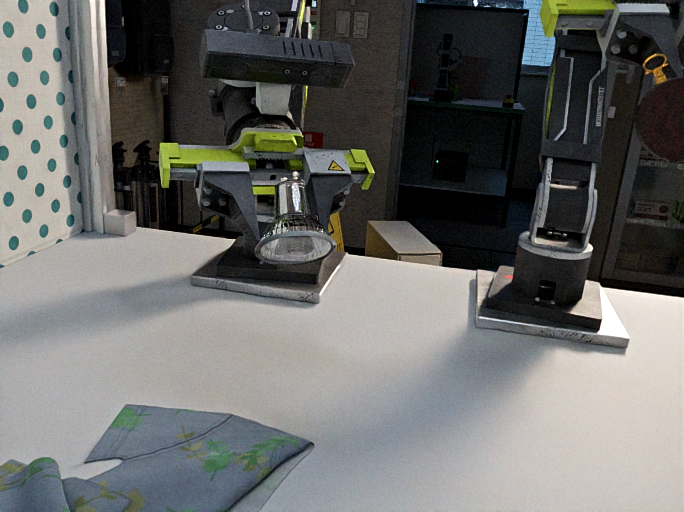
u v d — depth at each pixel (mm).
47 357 601
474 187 4130
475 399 579
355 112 2991
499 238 3747
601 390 609
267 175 506
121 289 779
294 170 516
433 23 4735
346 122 3017
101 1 901
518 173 5046
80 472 444
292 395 566
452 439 515
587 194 712
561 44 758
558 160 732
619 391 610
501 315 741
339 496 439
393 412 549
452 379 614
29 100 834
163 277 829
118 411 522
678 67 411
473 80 4421
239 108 520
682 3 442
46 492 388
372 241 2543
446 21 4708
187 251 940
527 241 768
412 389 590
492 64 4729
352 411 547
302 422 525
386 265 937
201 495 416
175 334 669
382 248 2399
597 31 475
